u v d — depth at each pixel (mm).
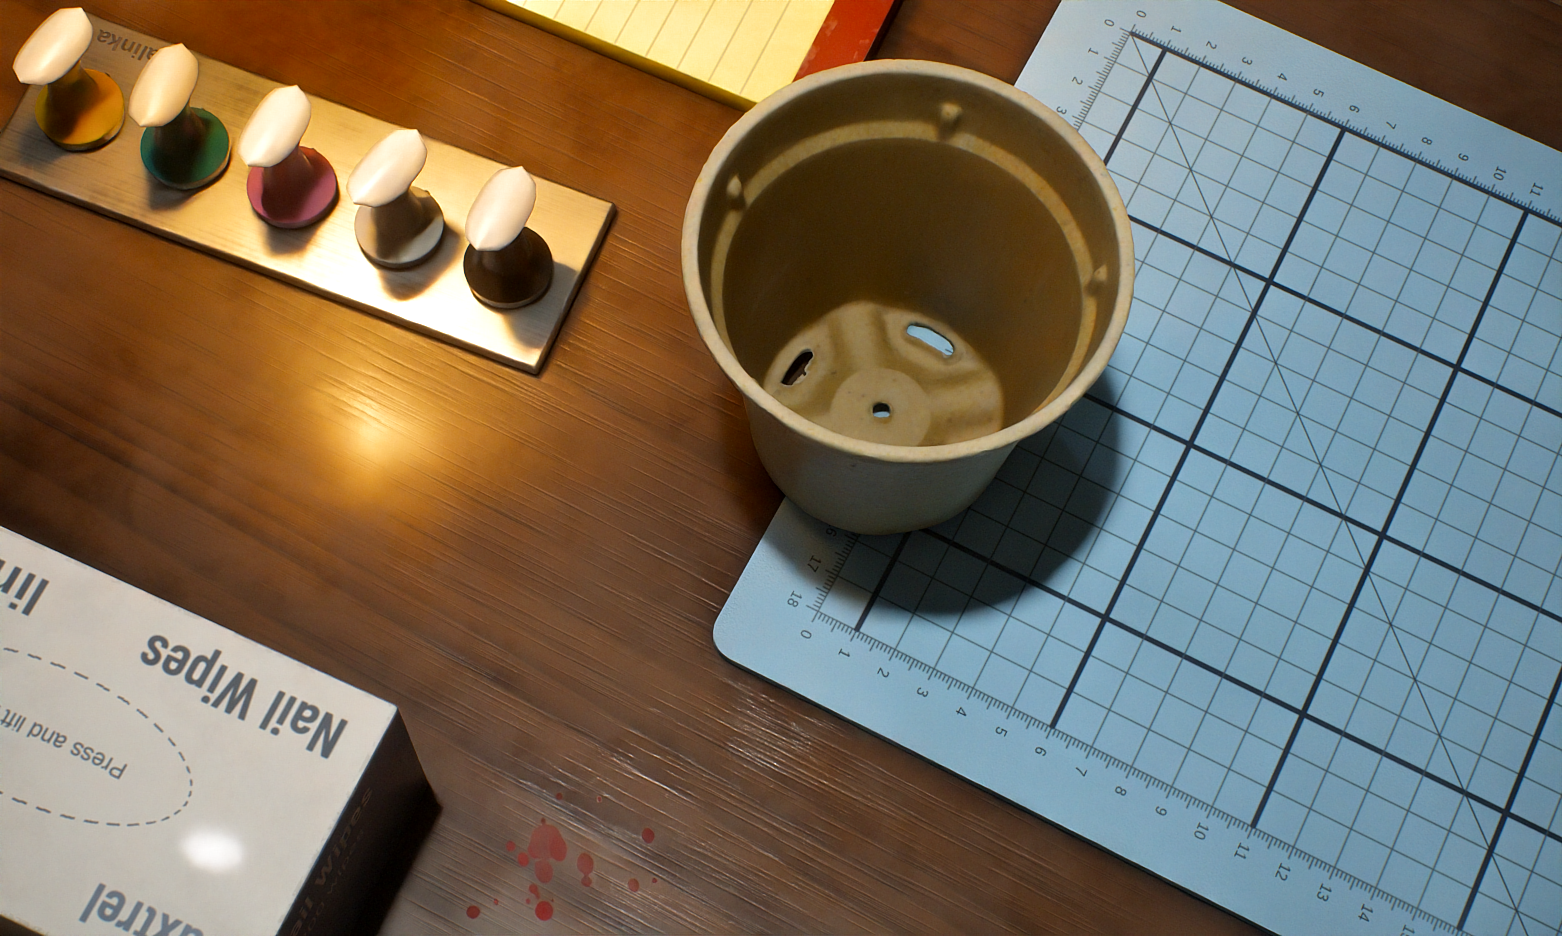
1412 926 517
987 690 534
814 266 546
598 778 527
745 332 531
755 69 589
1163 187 585
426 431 558
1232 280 576
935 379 561
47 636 471
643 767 528
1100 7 605
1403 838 524
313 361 564
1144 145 590
